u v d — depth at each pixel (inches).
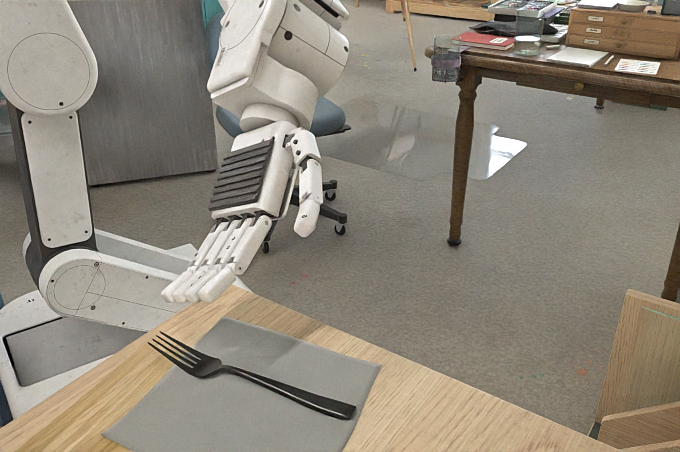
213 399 19.62
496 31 85.43
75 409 19.33
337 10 24.06
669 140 135.02
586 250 96.10
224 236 21.42
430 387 20.02
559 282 88.66
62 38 41.31
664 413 33.24
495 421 18.76
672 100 72.15
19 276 91.15
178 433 18.42
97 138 112.30
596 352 75.70
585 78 72.54
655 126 142.50
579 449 17.84
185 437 18.29
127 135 113.66
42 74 41.48
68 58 41.98
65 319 58.32
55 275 47.85
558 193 113.24
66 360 60.02
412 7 254.74
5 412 65.43
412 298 85.60
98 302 50.74
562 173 120.75
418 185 116.64
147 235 101.22
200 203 110.96
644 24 75.71
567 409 67.71
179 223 104.63
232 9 23.48
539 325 80.28
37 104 42.01
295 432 18.42
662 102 72.82
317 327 22.72
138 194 114.30
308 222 17.13
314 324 22.87
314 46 22.68
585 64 73.51
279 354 21.41
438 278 89.78
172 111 114.19
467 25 238.78
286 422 18.76
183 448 17.93
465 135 88.80
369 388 19.95
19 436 18.43
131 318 53.04
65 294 48.90
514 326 80.14
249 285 88.64
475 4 250.22
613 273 90.55
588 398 69.10
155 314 54.21
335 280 89.55
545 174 120.41
